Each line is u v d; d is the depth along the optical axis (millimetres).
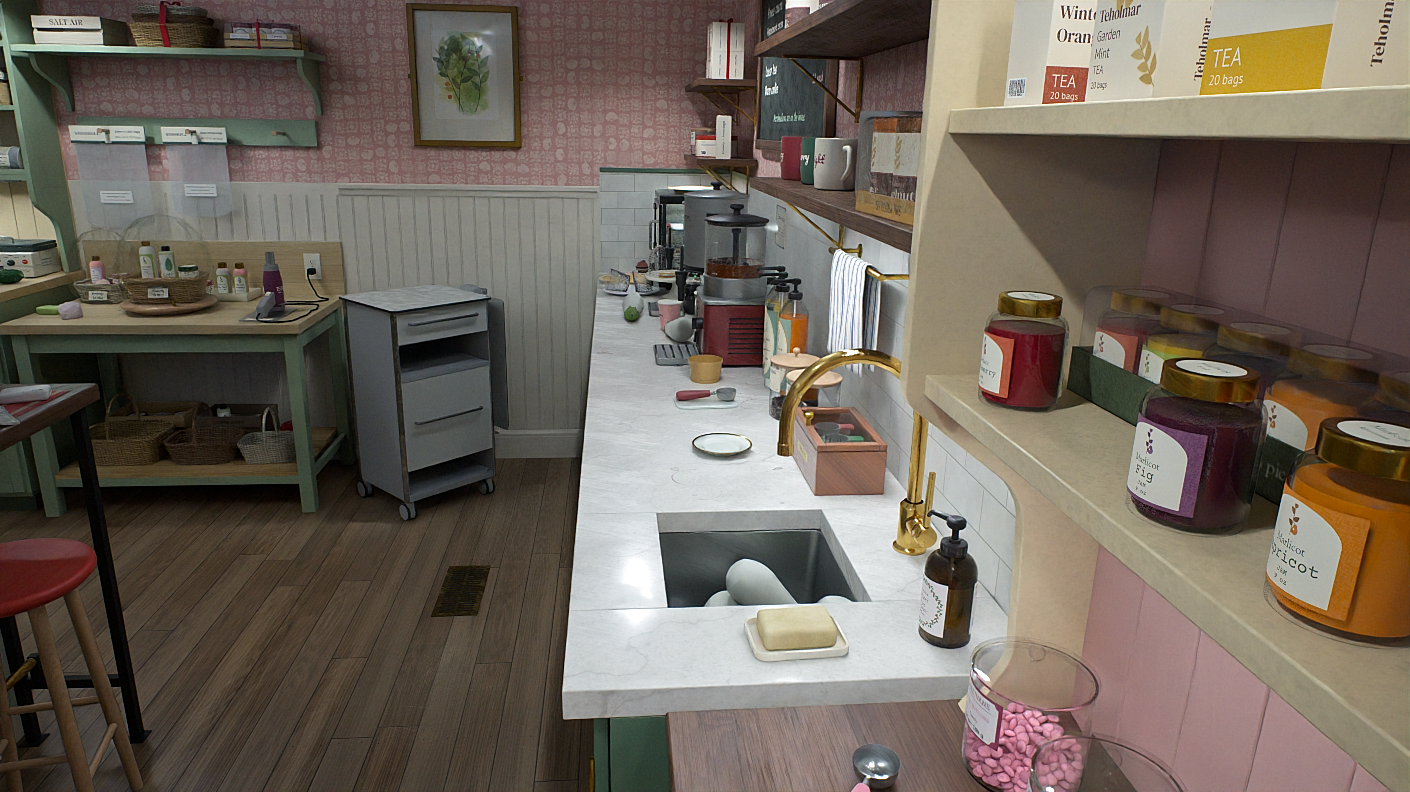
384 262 4003
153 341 3411
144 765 2193
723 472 1718
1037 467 669
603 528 1466
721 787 905
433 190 3927
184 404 4055
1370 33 430
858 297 1692
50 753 2225
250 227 3906
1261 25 467
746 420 2031
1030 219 874
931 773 931
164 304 3522
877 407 1825
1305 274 684
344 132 3839
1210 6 552
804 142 1793
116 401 3988
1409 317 594
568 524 3598
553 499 3837
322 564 3225
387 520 3597
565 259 4079
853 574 1354
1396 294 604
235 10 3666
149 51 3427
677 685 1055
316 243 3938
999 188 863
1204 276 803
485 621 2878
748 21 3586
